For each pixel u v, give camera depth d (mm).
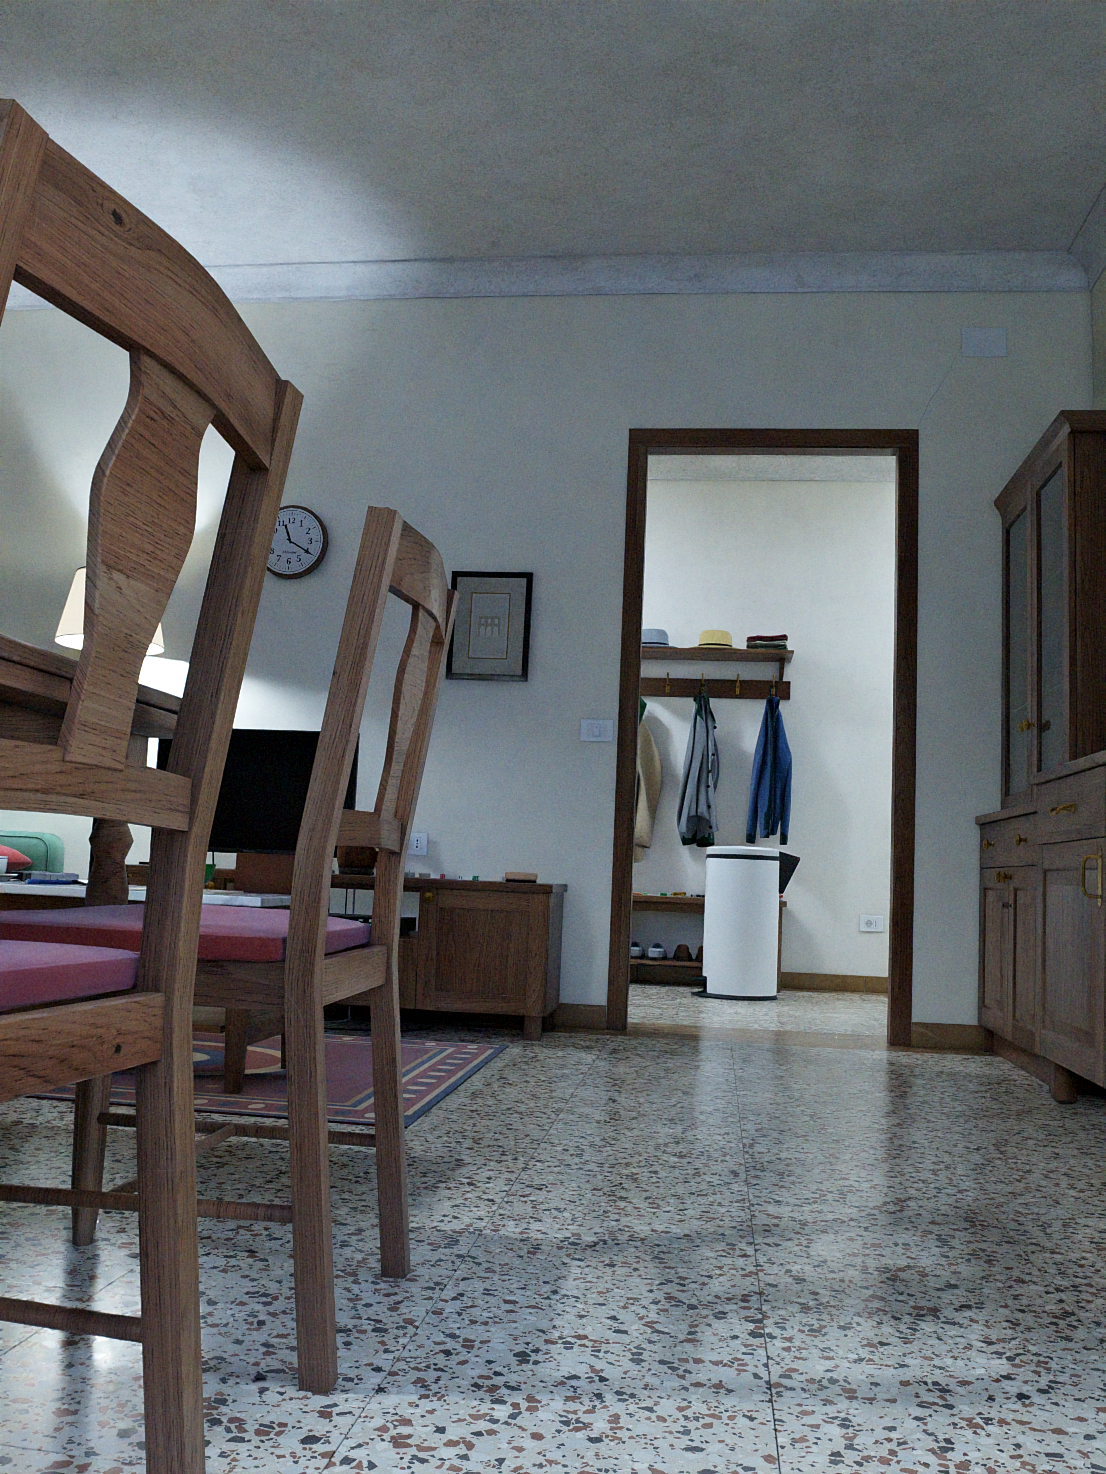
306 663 4646
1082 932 2857
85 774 778
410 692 1500
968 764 4302
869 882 6435
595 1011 4360
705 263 4557
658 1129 2648
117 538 767
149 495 794
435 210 4301
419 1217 1893
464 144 3893
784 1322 1498
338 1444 1125
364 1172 2158
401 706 1467
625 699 4470
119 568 775
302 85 3618
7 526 4867
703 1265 1713
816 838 6494
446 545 4628
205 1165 2148
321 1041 1294
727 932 5712
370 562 1325
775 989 5765
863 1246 1832
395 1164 1618
